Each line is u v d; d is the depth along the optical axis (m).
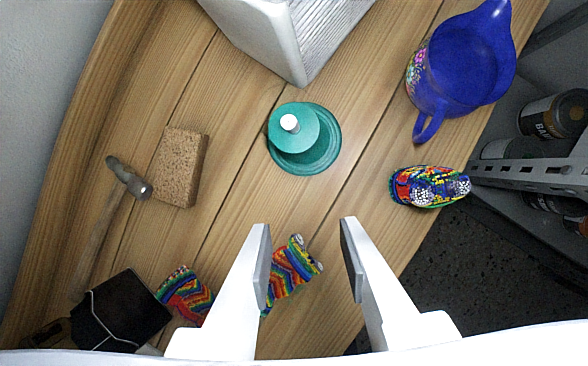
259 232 0.094
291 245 0.353
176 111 0.393
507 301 1.204
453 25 0.237
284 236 0.388
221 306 0.059
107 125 0.411
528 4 0.315
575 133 0.474
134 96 0.400
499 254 1.192
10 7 0.240
